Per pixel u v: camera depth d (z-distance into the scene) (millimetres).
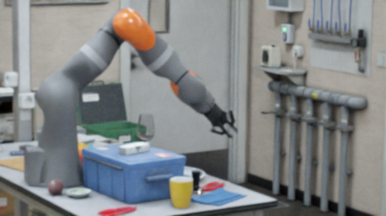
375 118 7117
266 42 8106
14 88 5449
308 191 7677
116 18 4511
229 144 8397
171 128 8117
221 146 8377
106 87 7628
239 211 4233
